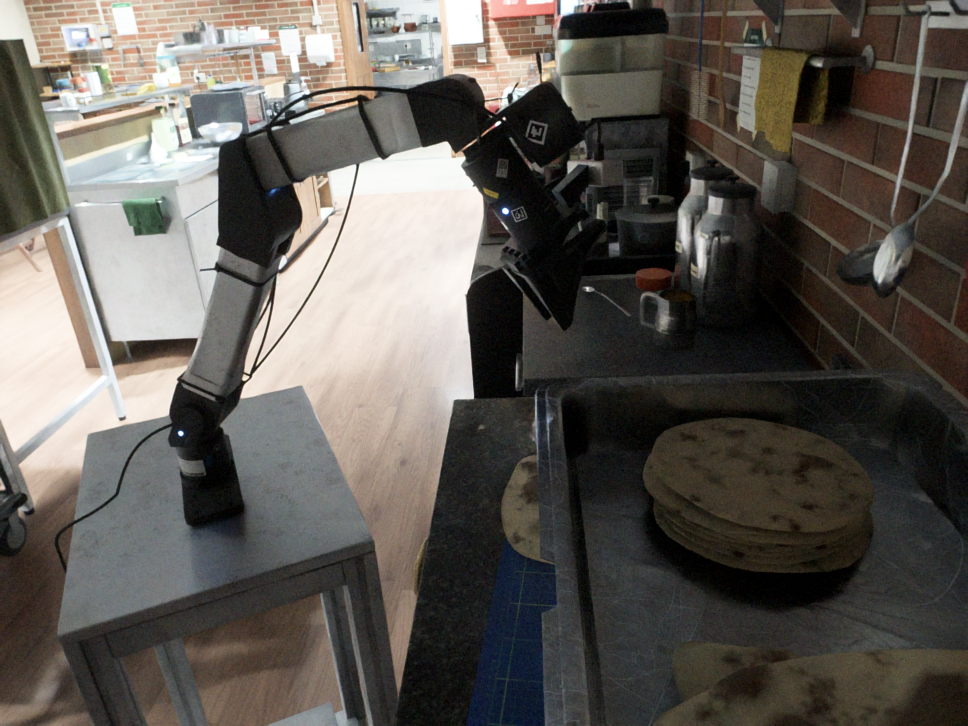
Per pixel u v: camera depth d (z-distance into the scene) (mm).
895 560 525
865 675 371
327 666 1831
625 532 573
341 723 1500
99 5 8081
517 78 8186
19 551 2329
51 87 8324
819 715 356
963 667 365
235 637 1939
